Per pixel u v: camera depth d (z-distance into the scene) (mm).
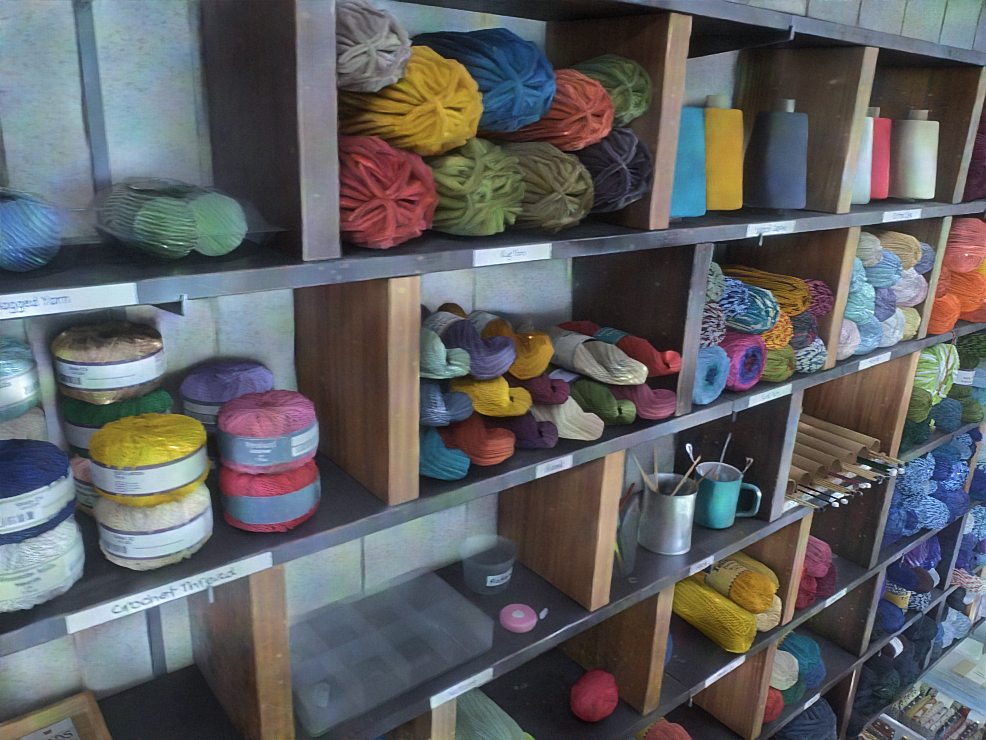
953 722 2280
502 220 822
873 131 1388
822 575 1610
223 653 879
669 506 1267
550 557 1189
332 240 713
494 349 880
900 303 1557
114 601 672
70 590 680
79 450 767
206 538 747
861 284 1375
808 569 1604
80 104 760
